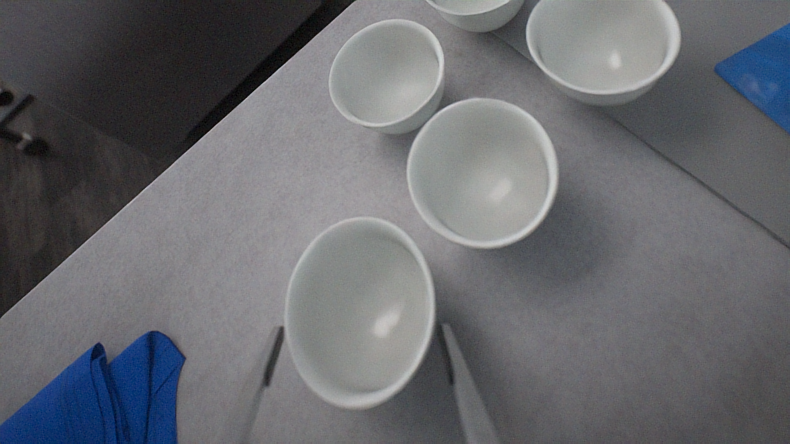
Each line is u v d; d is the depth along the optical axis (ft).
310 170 1.026
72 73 3.682
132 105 4.132
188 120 4.586
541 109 0.927
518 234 0.663
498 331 0.742
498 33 1.051
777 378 0.616
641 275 0.721
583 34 0.917
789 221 0.692
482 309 0.766
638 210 0.771
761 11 0.879
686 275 0.703
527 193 0.803
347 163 1.005
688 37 0.897
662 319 0.684
